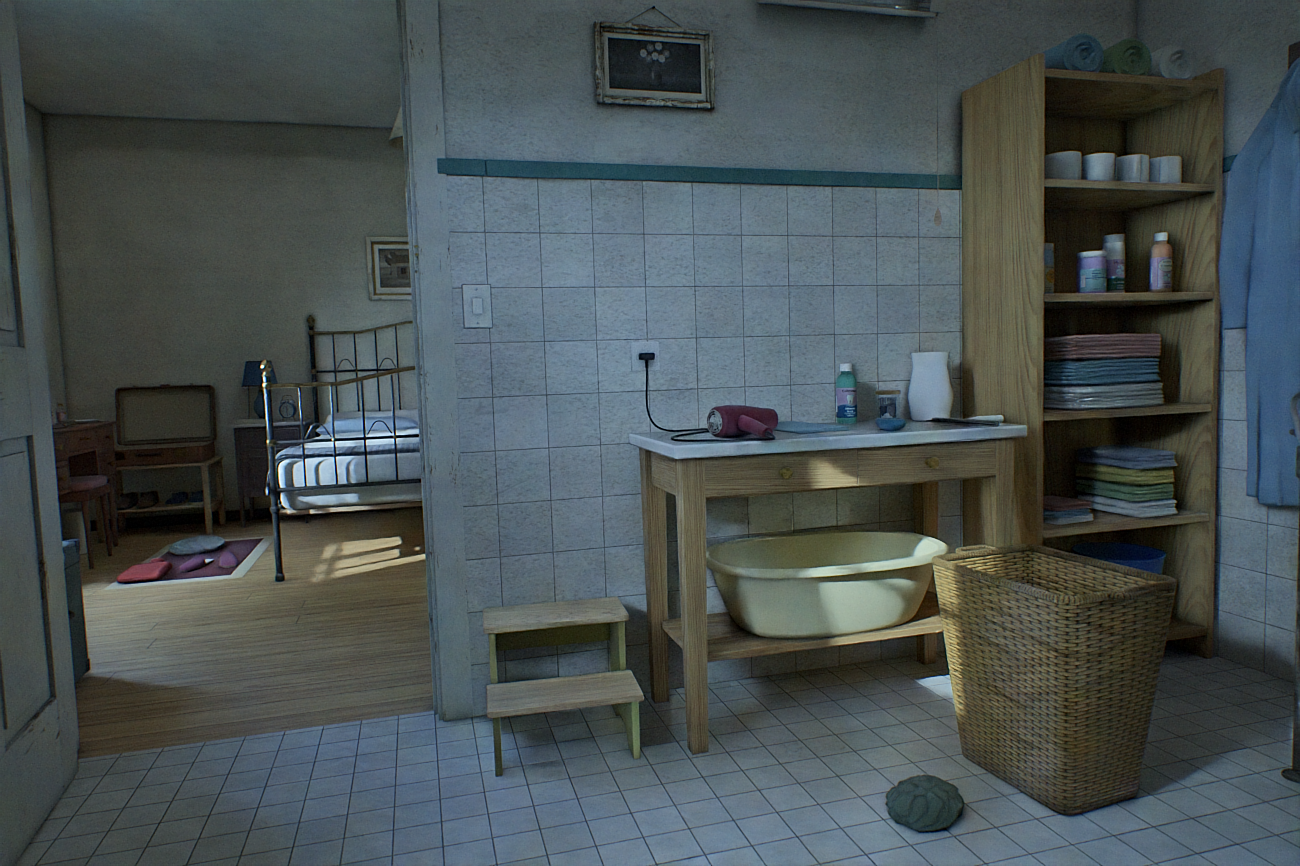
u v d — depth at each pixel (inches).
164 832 71.60
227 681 106.90
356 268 233.12
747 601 86.93
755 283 99.05
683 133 95.86
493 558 92.88
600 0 92.34
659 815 71.75
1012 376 98.02
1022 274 95.55
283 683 105.57
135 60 178.16
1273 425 91.88
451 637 92.01
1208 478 102.14
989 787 74.62
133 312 219.16
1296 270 88.35
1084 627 66.26
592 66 92.59
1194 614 104.98
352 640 121.80
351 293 233.20
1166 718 87.40
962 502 108.73
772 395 100.58
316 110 215.57
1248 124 97.55
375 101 209.97
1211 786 73.57
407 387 238.87
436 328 89.43
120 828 72.47
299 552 184.10
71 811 75.62
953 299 106.38
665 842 67.66
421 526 210.58
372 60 182.51
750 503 100.73
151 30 163.21
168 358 222.06
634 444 93.03
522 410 92.66
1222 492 102.73
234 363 226.41
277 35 167.54
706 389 98.28
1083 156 99.65
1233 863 62.51
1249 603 100.11
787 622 86.41
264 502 230.73
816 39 99.46
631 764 81.11
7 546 69.55
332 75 190.83
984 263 101.74
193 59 178.65
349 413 226.82
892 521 106.13
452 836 69.54
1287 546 95.36
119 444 215.70
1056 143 108.19
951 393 98.78
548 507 94.16
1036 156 92.49
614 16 92.87
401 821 72.13
